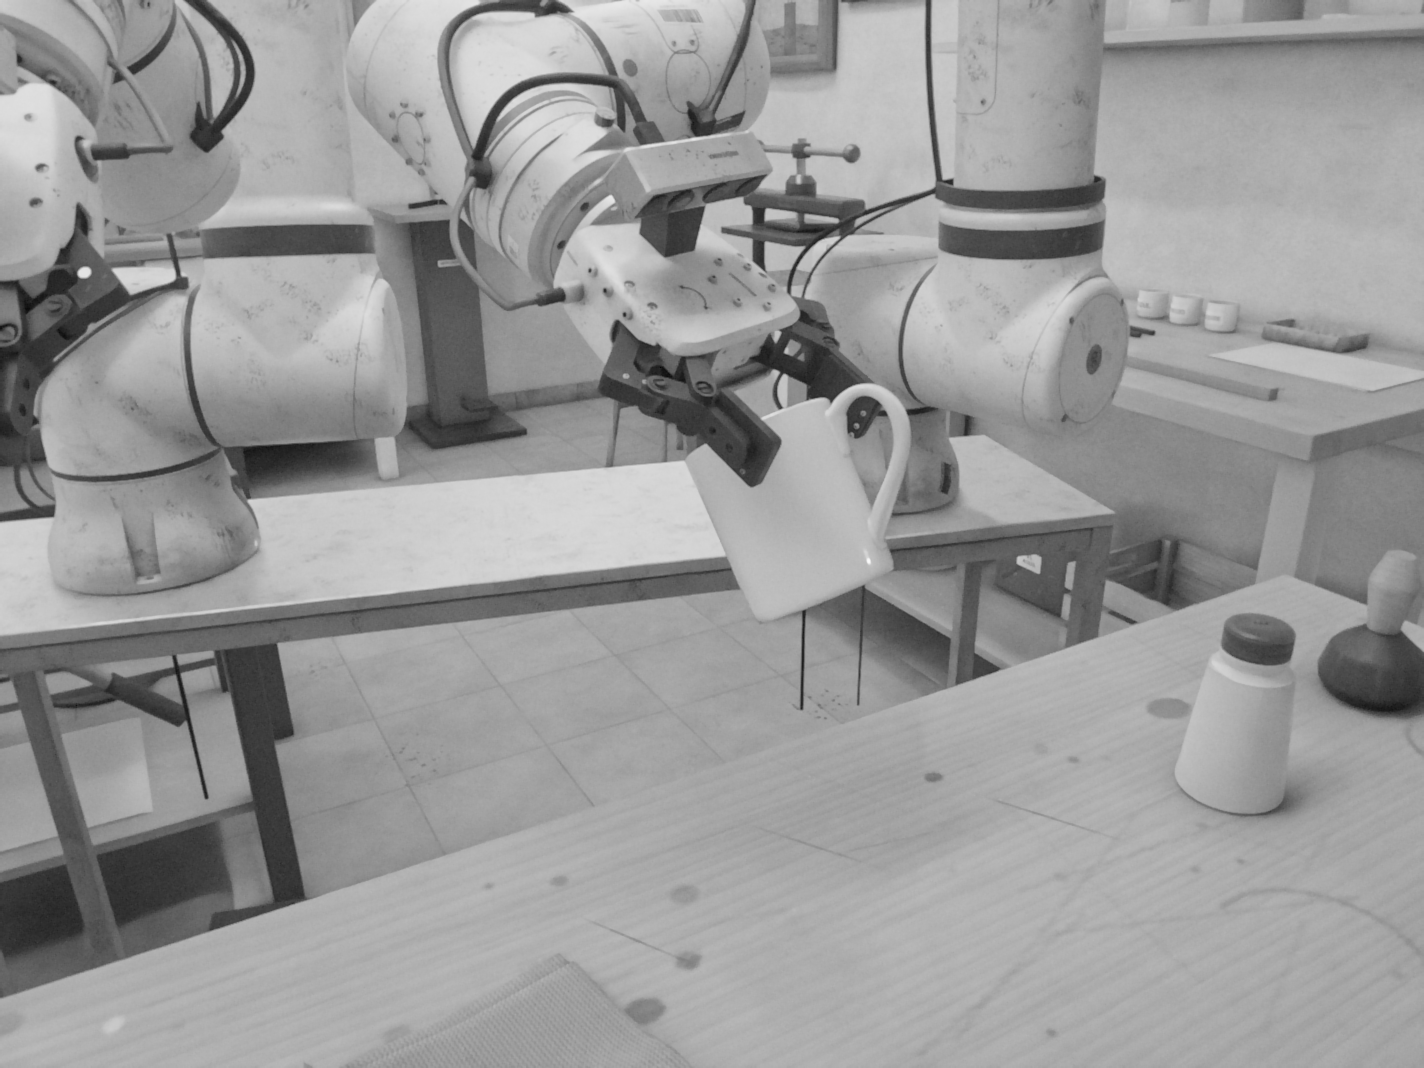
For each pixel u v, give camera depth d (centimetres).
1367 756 67.6
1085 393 104.4
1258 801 61.9
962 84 98.2
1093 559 121.7
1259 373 180.0
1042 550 119.6
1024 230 97.5
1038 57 92.6
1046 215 97.0
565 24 63.1
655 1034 48.0
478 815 210.4
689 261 56.2
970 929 54.0
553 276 59.3
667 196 51.4
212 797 179.1
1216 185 223.2
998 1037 47.6
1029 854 59.3
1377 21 170.5
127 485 100.2
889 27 300.3
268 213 95.1
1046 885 56.9
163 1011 49.2
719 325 54.0
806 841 60.6
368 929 54.3
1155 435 249.5
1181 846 59.7
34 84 46.1
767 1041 47.6
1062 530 119.2
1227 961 51.6
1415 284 192.4
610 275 54.0
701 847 60.2
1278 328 202.8
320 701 251.1
